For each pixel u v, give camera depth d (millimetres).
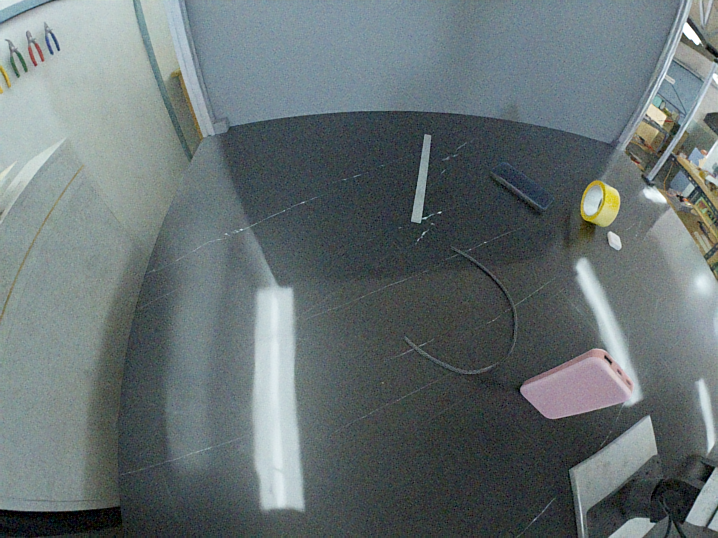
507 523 225
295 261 431
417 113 745
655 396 291
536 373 337
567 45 518
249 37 488
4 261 153
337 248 447
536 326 378
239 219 480
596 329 372
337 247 448
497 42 550
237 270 419
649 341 353
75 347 286
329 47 555
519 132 741
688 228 1073
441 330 374
